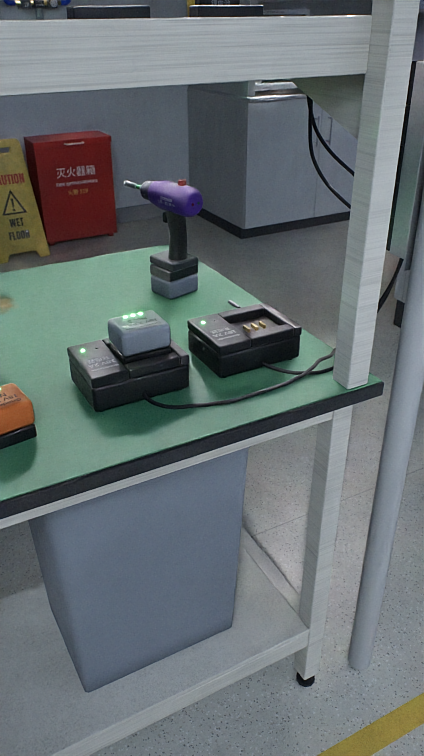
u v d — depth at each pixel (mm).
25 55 600
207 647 1240
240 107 3568
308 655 1318
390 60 753
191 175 4275
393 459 1128
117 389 914
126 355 925
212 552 1128
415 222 959
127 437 872
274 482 1962
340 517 1829
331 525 1154
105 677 1156
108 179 3825
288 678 1396
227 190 3910
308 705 1343
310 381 999
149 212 4291
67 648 1225
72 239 3882
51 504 835
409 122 910
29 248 3634
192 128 4107
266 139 3647
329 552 1189
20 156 3518
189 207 1165
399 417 1085
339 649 1458
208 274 1388
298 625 1283
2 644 1246
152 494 987
